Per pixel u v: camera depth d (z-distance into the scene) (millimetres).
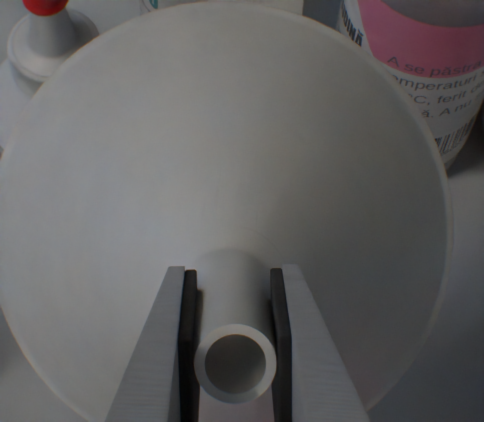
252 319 175
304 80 266
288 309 179
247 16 278
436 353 496
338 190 250
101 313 250
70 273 257
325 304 242
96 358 264
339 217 247
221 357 196
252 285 197
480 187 535
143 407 143
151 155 246
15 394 480
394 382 294
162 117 253
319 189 245
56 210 262
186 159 242
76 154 262
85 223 252
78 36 400
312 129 255
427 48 431
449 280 512
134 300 237
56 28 385
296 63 269
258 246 224
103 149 256
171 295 185
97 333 256
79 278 254
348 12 452
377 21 433
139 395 147
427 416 483
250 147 244
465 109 479
